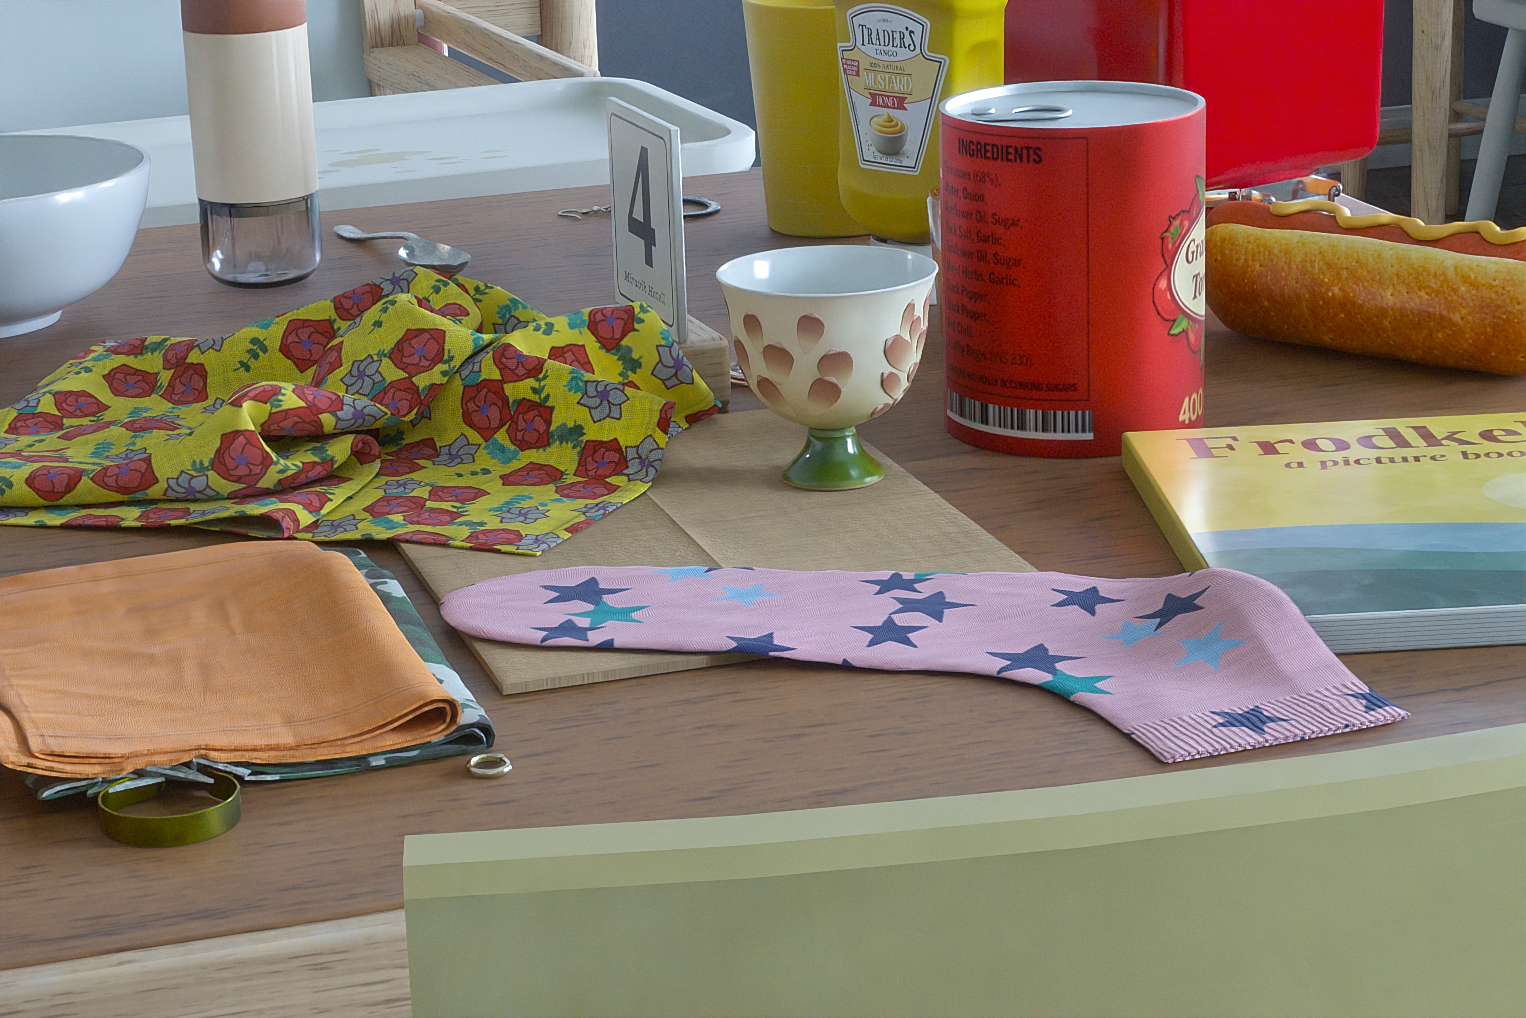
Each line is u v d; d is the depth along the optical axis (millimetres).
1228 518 983
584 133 1737
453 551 1006
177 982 745
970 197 1084
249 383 1187
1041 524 1024
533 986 508
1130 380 1086
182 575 973
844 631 917
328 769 839
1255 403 1149
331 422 1077
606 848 508
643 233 1172
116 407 1184
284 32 1336
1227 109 1290
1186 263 1089
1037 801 520
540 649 917
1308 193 1325
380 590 955
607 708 881
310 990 755
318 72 2108
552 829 516
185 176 1661
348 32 2109
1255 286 1206
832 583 956
